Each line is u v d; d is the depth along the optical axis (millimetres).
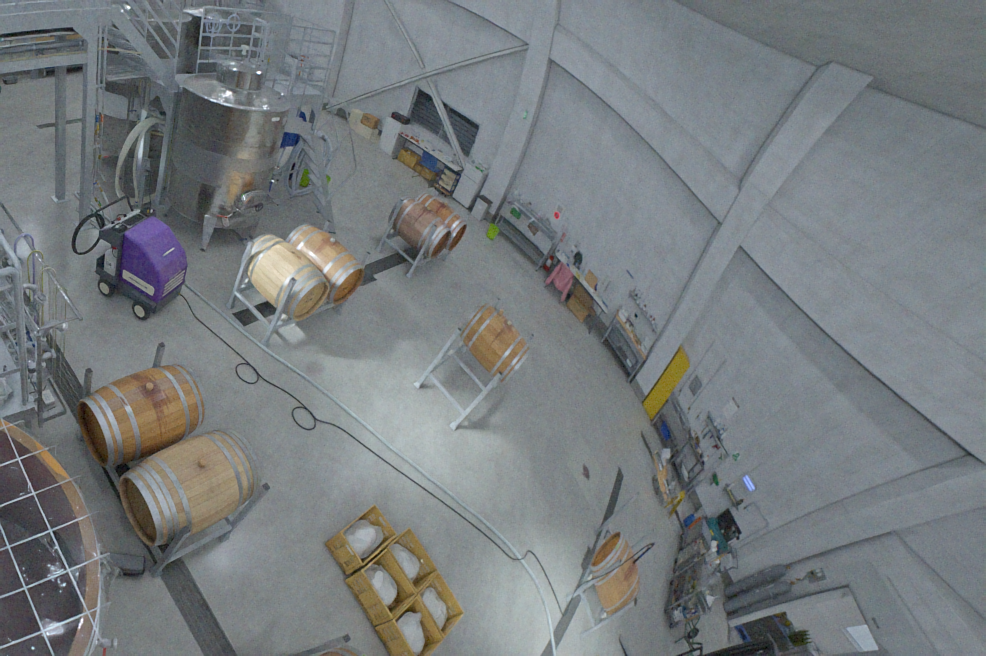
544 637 2275
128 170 8318
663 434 2863
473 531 3411
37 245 6754
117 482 3918
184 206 6333
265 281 5028
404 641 2665
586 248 5188
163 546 3798
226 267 6320
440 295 5873
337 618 3167
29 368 3818
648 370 3476
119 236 5154
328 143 7035
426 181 8652
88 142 5999
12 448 2245
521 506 3429
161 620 3367
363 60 9639
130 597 3518
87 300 5923
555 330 5248
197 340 5402
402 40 8186
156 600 3483
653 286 3217
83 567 2248
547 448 3825
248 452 3290
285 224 7090
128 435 3557
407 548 3354
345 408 4593
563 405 4205
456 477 3866
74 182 8022
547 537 3054
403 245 6764
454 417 4385
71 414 4780
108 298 5937
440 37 7080
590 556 2594
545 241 5972
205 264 6371
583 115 4065
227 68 5007
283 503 3964
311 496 3979
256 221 6324
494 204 7284
